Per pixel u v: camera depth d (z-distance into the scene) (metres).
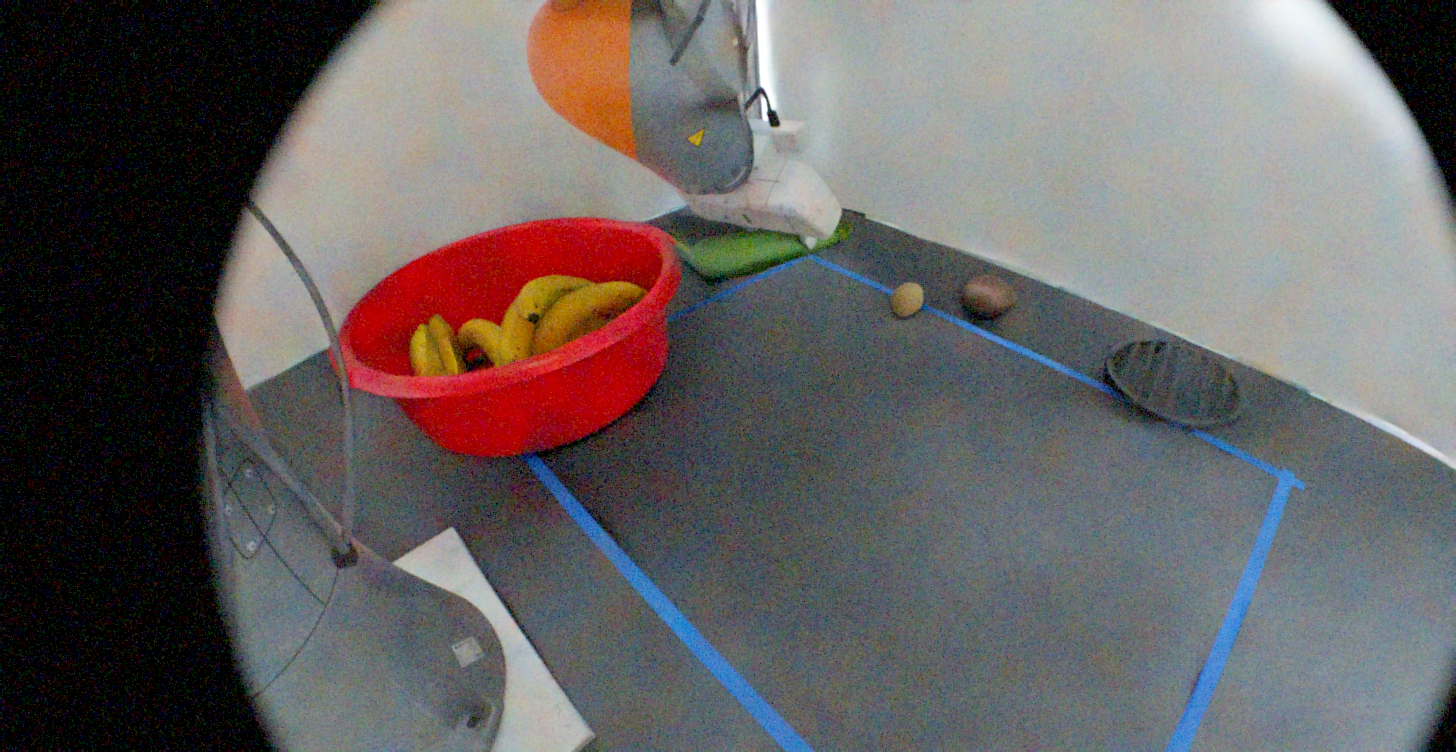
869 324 0.810
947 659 0.446
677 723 0.407
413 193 0.778
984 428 0.648
